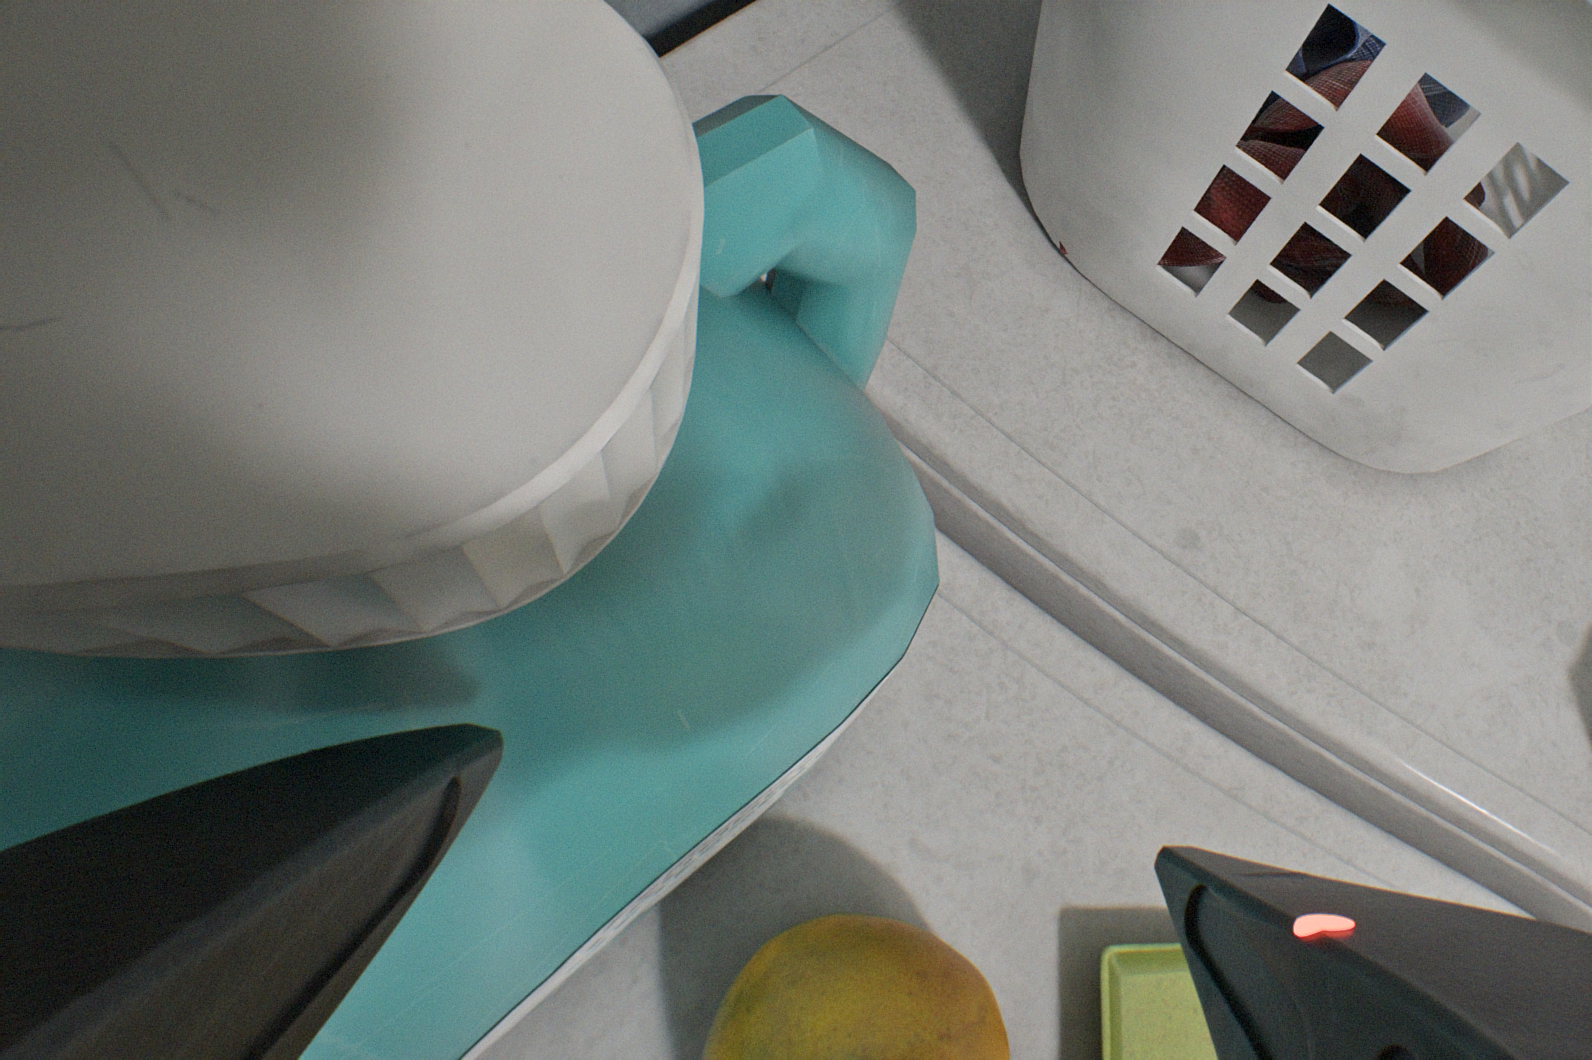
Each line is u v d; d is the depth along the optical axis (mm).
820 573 130
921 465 391
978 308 419
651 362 72
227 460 53
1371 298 474
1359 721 360
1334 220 346
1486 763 363
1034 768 307
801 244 128
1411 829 375
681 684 107
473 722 77
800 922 243
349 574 53
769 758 145
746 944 233
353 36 76
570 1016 210
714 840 167
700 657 108
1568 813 357
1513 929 60
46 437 50
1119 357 430
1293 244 460
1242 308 468
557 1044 206
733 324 116
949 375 394
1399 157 313
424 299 65
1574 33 251
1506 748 371
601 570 85
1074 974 261
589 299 72
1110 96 367
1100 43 356
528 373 66
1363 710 364
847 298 158
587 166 79
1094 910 278
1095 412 409
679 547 95
